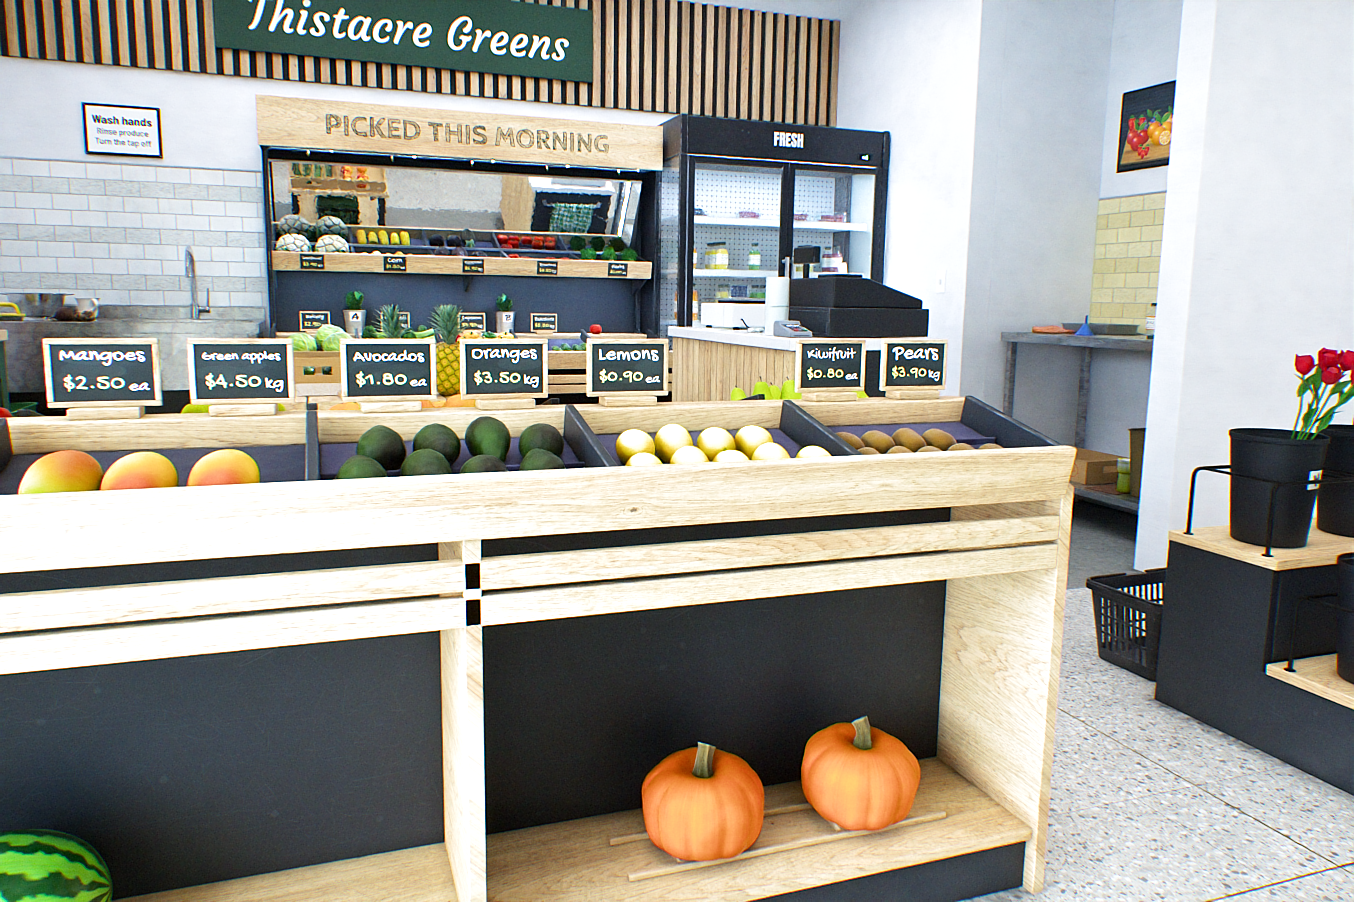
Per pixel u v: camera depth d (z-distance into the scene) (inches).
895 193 211.91
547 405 64.46
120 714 56.93
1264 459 91.83
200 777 58.99
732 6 222.39
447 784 62.17
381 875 61.19
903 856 64.23
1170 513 146.04
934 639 76.68
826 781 65.64
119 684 56.68
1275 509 92.10
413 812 63.96
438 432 54.50
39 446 52.66
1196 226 139.76
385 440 53.22
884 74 214.25
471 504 49.63
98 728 56.63
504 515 50.48
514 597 51.94
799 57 228.73
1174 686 99.78
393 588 49.64
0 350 129.27
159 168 187.30
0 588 53.88
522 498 50.47
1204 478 147.42
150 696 57.36
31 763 55.68
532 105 210.13
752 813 62.24
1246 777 85.61
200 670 58.11
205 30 185.88
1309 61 142.66
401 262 193.09
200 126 188.93
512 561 51.61
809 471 55.97
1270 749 89.78
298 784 61.10
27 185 180.32
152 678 57.25
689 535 67.99
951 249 193.90
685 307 201.80
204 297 193.20
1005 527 62.68
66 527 43.44
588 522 52.30
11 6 174.87
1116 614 115.58
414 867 62.10
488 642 64.06
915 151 204.28
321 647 60.37
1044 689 66.21
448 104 204.15
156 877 58.95
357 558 60.35
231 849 60.25
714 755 65.41
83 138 182.55
